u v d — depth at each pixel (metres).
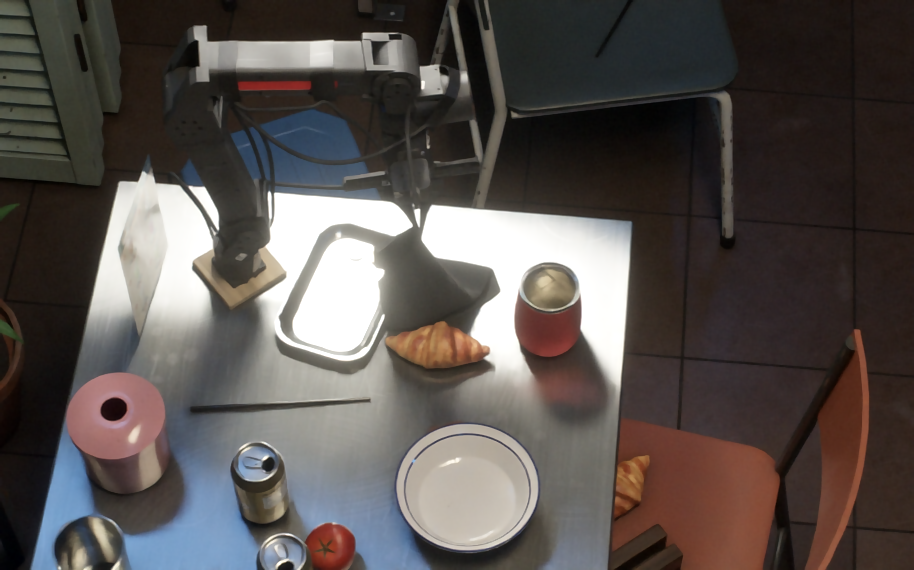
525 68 3.389
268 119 3.898
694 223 3.764
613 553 2.860
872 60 3.969
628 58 3.400
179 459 2.659
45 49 3.468
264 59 2.445
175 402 2.705
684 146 3.859
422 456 2.617
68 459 2.660
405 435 2.677
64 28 3.436
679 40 3.420
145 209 2.678
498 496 2.615
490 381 2.720
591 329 2.763
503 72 3.383
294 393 2.712
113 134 3.881
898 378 3.584
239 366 2.734
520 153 3.852
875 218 3.768
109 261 2.826
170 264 2.823
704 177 3.820
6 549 3.373
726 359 3.608
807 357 3.609
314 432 2.680
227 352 2.746
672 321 3.651
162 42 4.002
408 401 2.704
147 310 2.767
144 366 2.735
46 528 2.606
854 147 3.856
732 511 2.950
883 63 3.965
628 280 2.806
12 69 3.563
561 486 2.636
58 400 3.570
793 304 3.668
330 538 2.535
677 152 3.851
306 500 2.627
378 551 2.587
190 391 2.714
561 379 2.721
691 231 3.754
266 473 2.525
